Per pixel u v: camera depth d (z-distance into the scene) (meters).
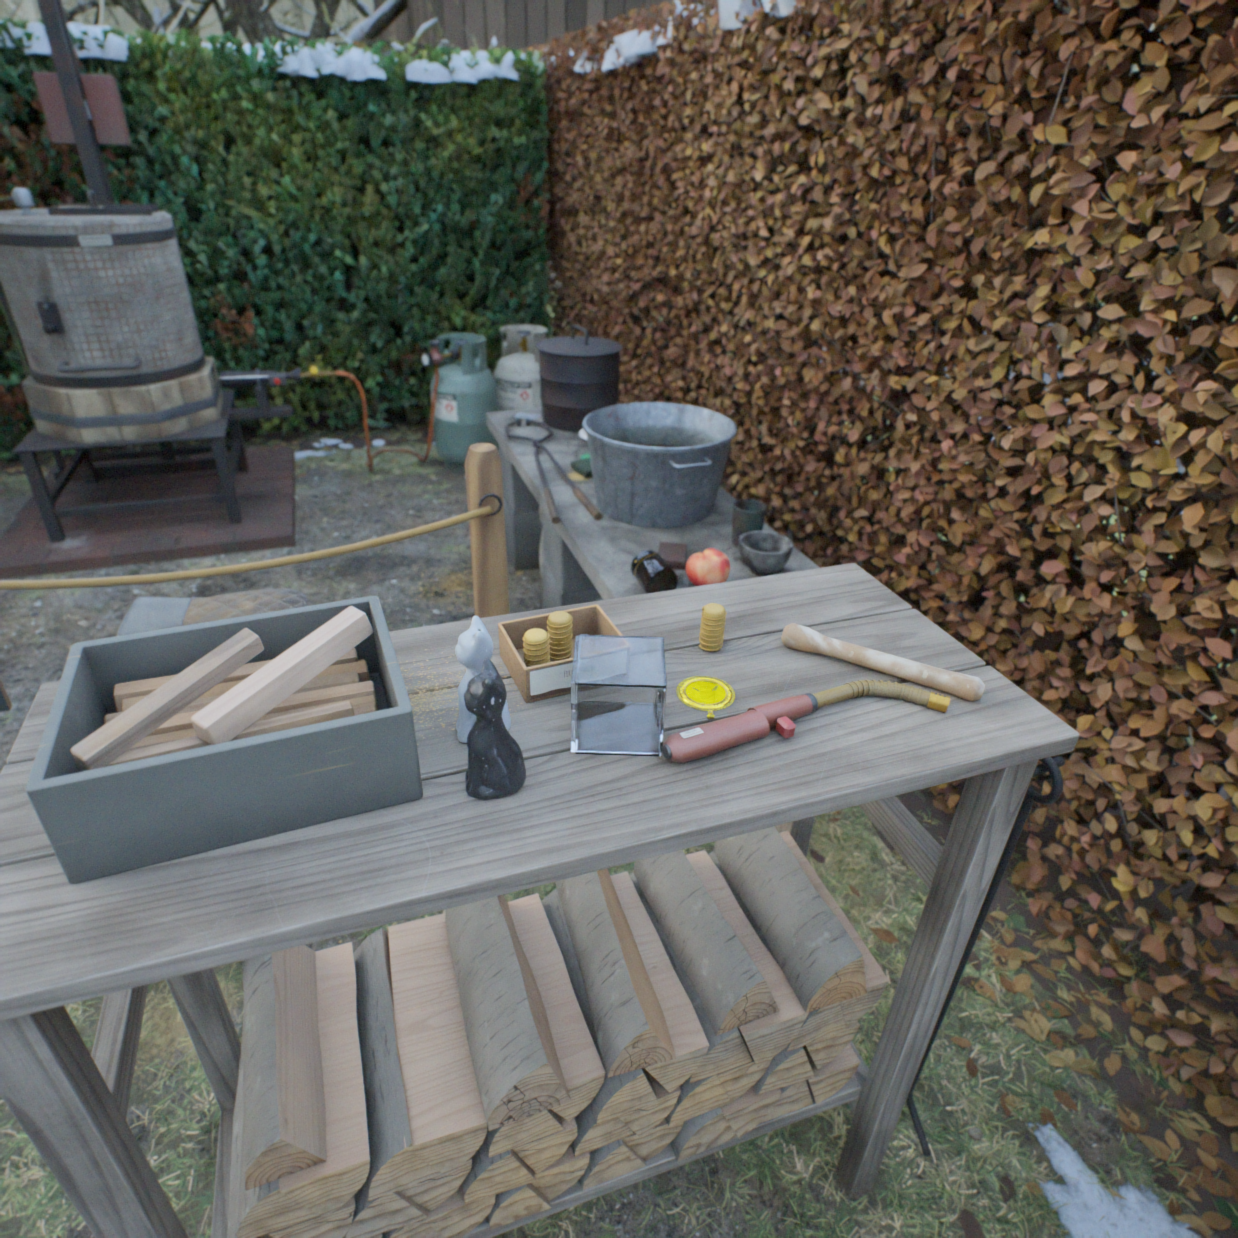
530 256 4.077
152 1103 1.274
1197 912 1.592
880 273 2.109
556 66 3.624
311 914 0.545
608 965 0.917
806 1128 1.266
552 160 3.830
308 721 0.622
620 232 3.179
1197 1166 1.229
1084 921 1.622
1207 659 1.221
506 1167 0.878
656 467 1.880
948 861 0.852
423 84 3.479
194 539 2.940
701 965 0.941
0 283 2.974
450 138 3.793
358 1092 0.841
